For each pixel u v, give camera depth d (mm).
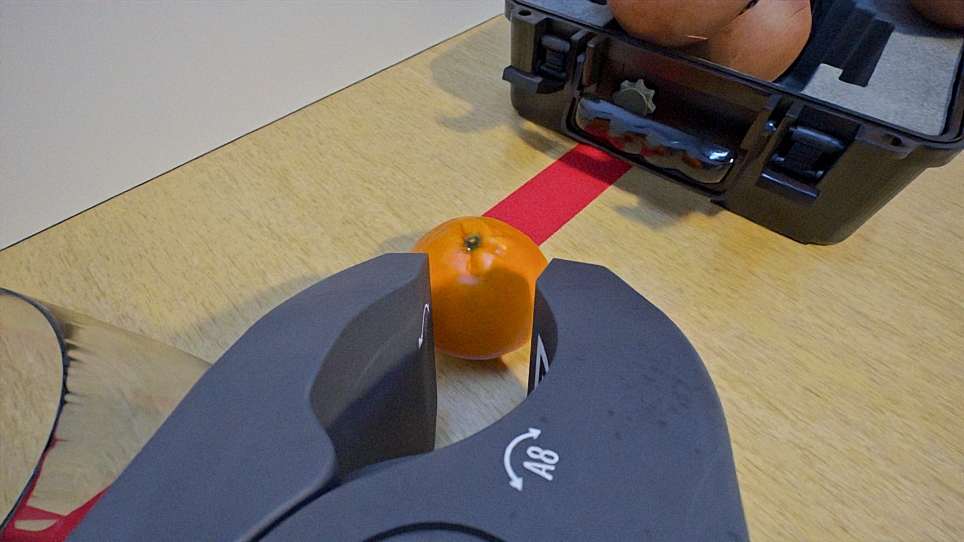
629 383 62
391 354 95
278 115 272
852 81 242
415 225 221
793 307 193
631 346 71
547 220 223
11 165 195
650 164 218
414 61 316
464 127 270
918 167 168
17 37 175
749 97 182
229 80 240
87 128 207
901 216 226
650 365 66
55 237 216
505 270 145
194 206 229
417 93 292
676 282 201
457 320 146
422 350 111
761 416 164
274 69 254
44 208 213
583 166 248
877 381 173
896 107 175
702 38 196
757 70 230
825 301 195
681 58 192
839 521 144
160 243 214
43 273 203
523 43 237
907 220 224
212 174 243
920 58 197
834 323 188
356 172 245
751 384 172
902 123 168
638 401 59
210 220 223
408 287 97
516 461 51
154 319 188
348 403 78
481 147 258
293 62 260
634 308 86
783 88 178
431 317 133
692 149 196
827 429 162
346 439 78
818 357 179
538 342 95
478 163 250
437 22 318
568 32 214
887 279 202
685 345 72
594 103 214
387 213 226
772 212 212
